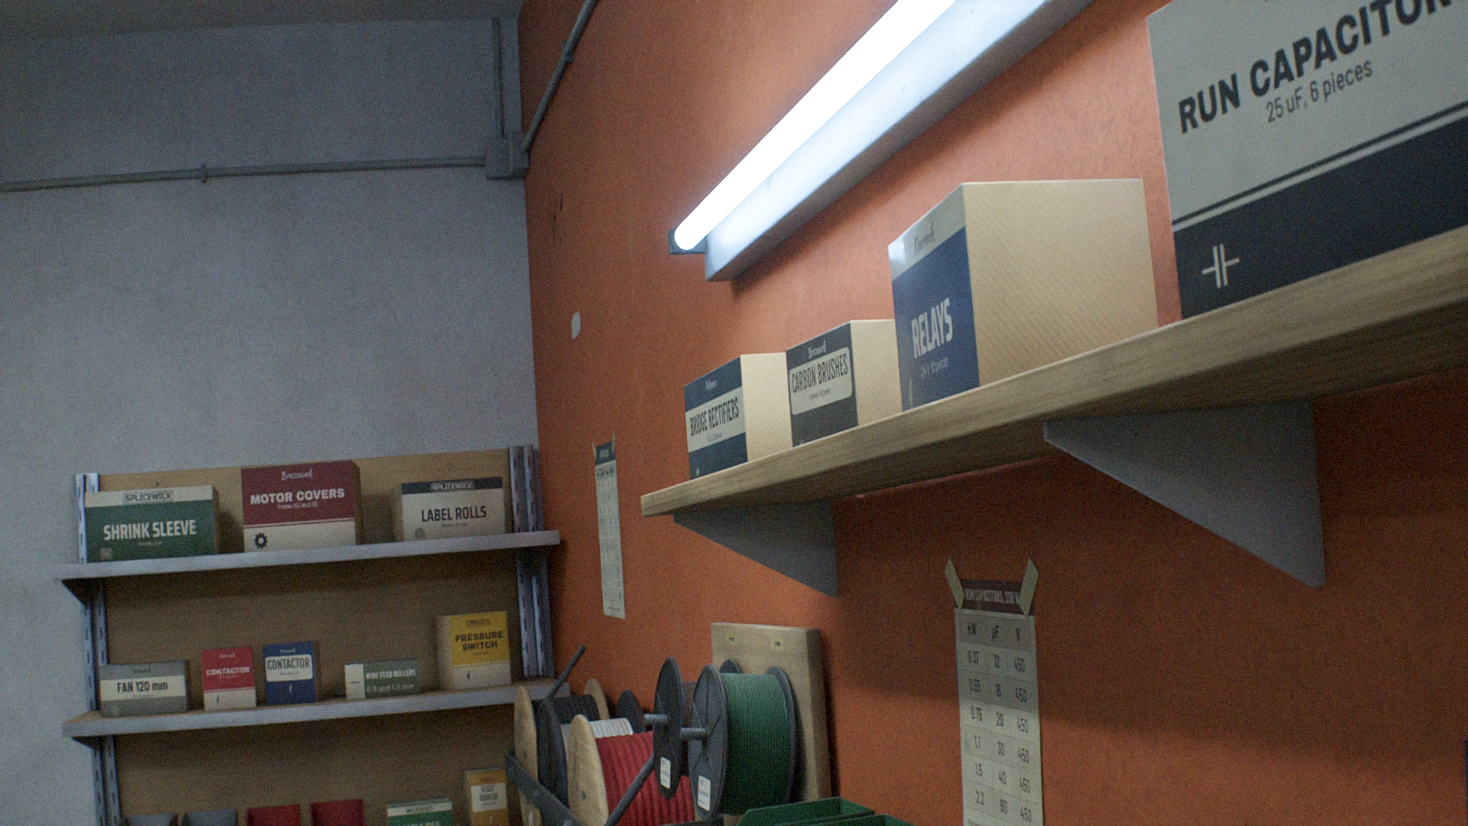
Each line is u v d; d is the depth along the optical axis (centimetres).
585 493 295.6
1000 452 94.3
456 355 353.0
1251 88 52.5
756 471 111.2
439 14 355.7
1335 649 74.1
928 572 128.7
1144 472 71.5
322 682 334.5
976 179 115.5
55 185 326.5
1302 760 77.0
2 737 312.4
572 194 295.1
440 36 359.2
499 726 345.5
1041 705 108.5
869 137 127.5
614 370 260.8
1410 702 68.0
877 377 106.1
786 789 156.4
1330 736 74.5
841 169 135.1
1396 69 45.0
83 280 328.3
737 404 127.8
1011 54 105.1
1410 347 51.4
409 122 355.0
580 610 308.8
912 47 117.2
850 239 143.7
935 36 112.7
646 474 239.0
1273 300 48.9
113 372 328.6
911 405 93.5
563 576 328.9
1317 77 48.9
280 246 343.1
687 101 202.6
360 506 328.0
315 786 331.5
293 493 310.3
